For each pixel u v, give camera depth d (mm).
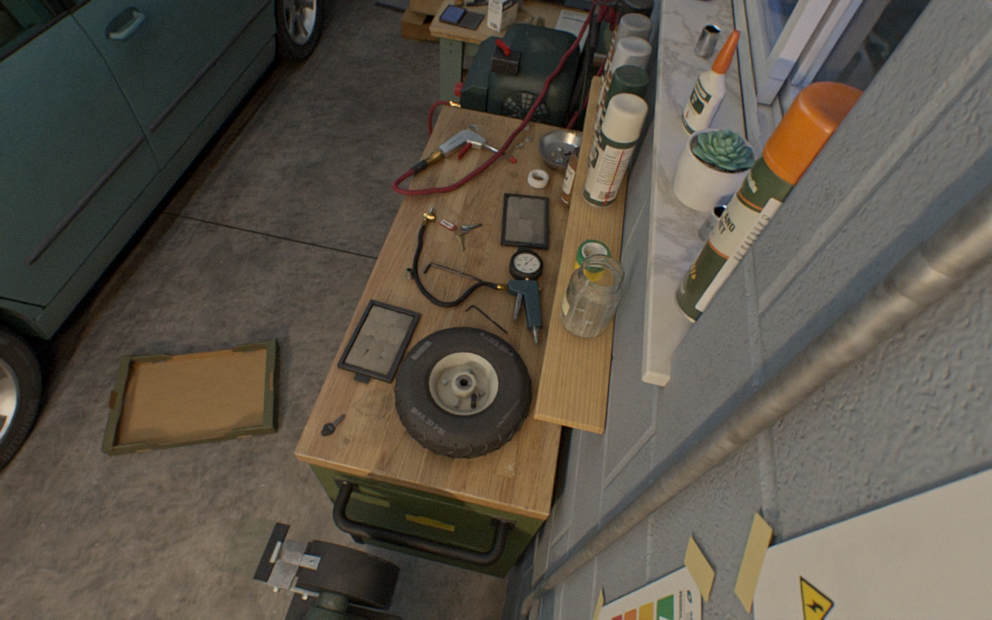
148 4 1950
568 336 836
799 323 304
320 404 1029
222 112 2556
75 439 1884
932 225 218
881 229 250
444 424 942
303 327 2204
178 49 2133
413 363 1005
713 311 440
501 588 1714
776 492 292
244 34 2546
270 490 1833
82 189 1836
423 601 1679
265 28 2716
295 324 2209
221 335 2156
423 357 1014
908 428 207
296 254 2414
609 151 899
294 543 898
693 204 638
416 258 1234
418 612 1661
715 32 829
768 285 351
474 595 1698
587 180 981
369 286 1193
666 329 546
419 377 991
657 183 670
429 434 935
